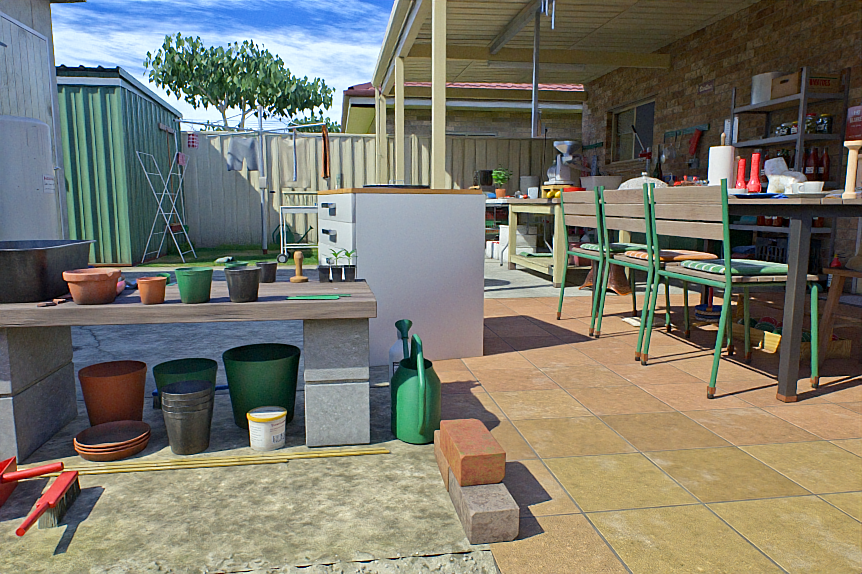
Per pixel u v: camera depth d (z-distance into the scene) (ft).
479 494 4.414
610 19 20.732
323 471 5.347
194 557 4.050
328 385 5.778
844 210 7.001
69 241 6.445
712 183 9.157
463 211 8.918
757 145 18.786
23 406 5.539
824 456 5.682
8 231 12.164
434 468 5.411
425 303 8.894
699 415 6.773
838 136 16.007
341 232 8.957
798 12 17.549
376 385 7.861
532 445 5.930
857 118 15.475
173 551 4.120
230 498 4.858
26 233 12.351
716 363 7.273
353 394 5.825
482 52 22.994
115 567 3.938
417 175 31.915
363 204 8.366
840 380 8.116
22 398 5.525
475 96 31.300
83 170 21.408
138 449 5.706
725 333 10.788
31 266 5.318
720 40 21.071
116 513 4.621
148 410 6.905
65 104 20.982
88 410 6.225
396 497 4.878
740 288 16.824
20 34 14.905
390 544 4.208
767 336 9.783
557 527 4.432
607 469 5.399
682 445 5.936
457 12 19.682
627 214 9.418
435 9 14.493
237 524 4.466
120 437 5.911
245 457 5.584
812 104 17.045
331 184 31.420
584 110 32.659
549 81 31.612
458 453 4.563
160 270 21.022
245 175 30.658
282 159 29.210
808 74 15.626
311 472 5.327
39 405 5.835
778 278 7.411
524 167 32.822
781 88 16.439
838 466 5.466
